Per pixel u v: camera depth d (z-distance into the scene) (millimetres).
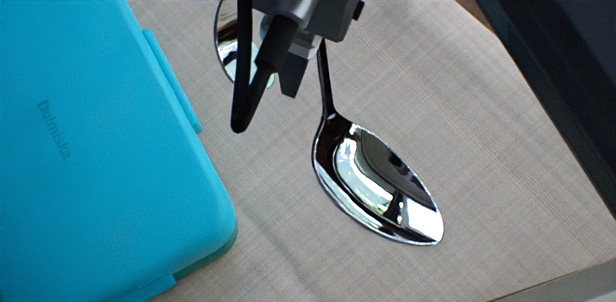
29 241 661
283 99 704
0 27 706
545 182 666
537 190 665
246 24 397
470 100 686
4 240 664
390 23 707
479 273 656
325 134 529
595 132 207
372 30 708
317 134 527
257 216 684
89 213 662
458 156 678
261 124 701
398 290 659
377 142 542
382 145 542
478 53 693
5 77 695
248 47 394
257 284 672
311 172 688
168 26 730
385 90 696
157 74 683
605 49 206
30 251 659
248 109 378
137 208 659
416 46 700
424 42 700
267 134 699
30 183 672
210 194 655
